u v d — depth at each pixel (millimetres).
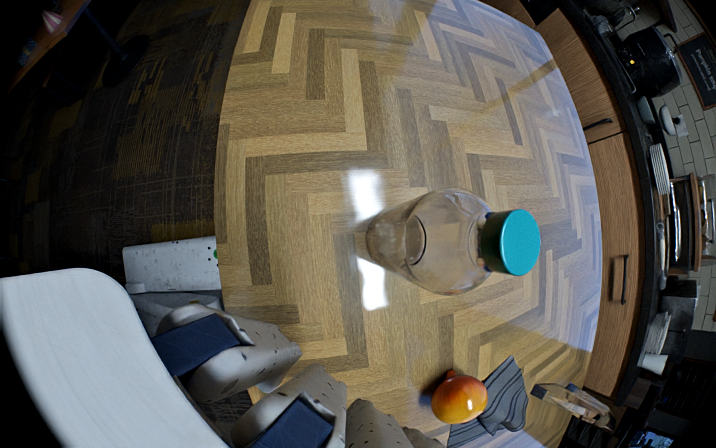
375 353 242
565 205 356
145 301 380
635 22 346
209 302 401
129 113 747
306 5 267
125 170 736
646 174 326
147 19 754
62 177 536
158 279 469
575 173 381
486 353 279
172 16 823
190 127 860
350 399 227
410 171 275
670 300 297
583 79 487
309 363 222
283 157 240
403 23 305
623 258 425
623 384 288
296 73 253
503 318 291
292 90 249
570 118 409
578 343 351
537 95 374
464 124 305
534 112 360
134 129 759
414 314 258
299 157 245
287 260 231
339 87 264
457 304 273
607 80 393
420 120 286
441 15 333
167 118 824
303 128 249
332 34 271
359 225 253
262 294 220
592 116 498
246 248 221
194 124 866
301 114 250
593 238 385
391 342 248
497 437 274
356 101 268
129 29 703
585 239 372
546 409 314
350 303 242
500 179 311
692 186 264
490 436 270
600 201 520
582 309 357
